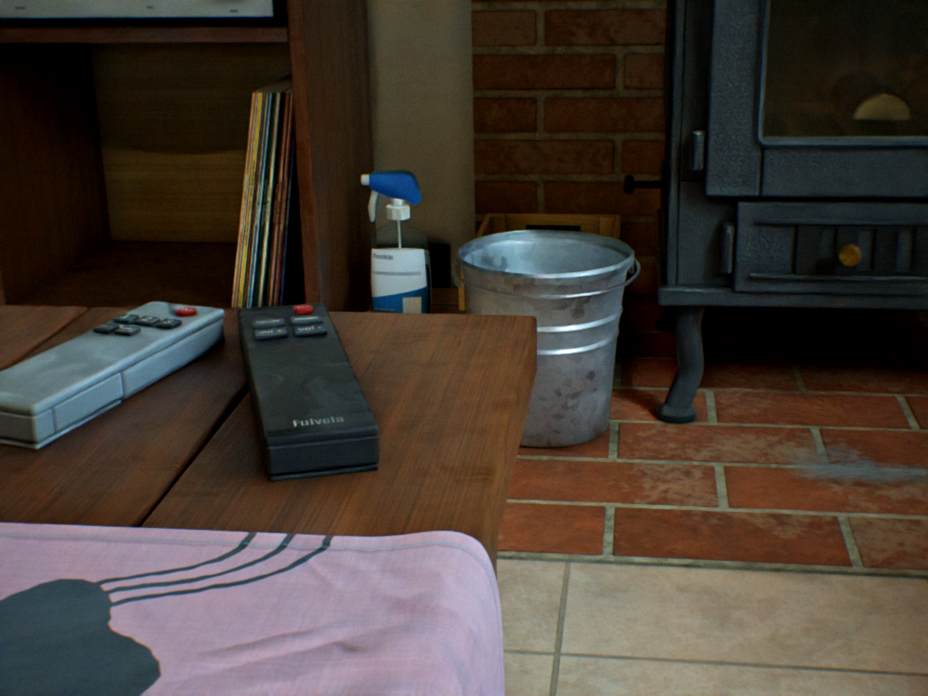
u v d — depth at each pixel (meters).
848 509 1.455
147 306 0.696
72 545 0.481
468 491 0.519
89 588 0.450
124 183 2.291
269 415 0.545
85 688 0.393
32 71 2.010
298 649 0.410
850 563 1.339
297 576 0.455
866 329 2.044
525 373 0.666
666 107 1.702
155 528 0.492
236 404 0.620
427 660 0.398
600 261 1.701
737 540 1.390
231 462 0.550
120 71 2.228
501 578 1.334
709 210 1.609
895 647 1.200
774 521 1.430
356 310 2.118
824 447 1.620
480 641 0.436
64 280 2.089
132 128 2.257
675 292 1.635
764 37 1.506
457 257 1.618
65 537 0.487
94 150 2.242
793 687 1.143
